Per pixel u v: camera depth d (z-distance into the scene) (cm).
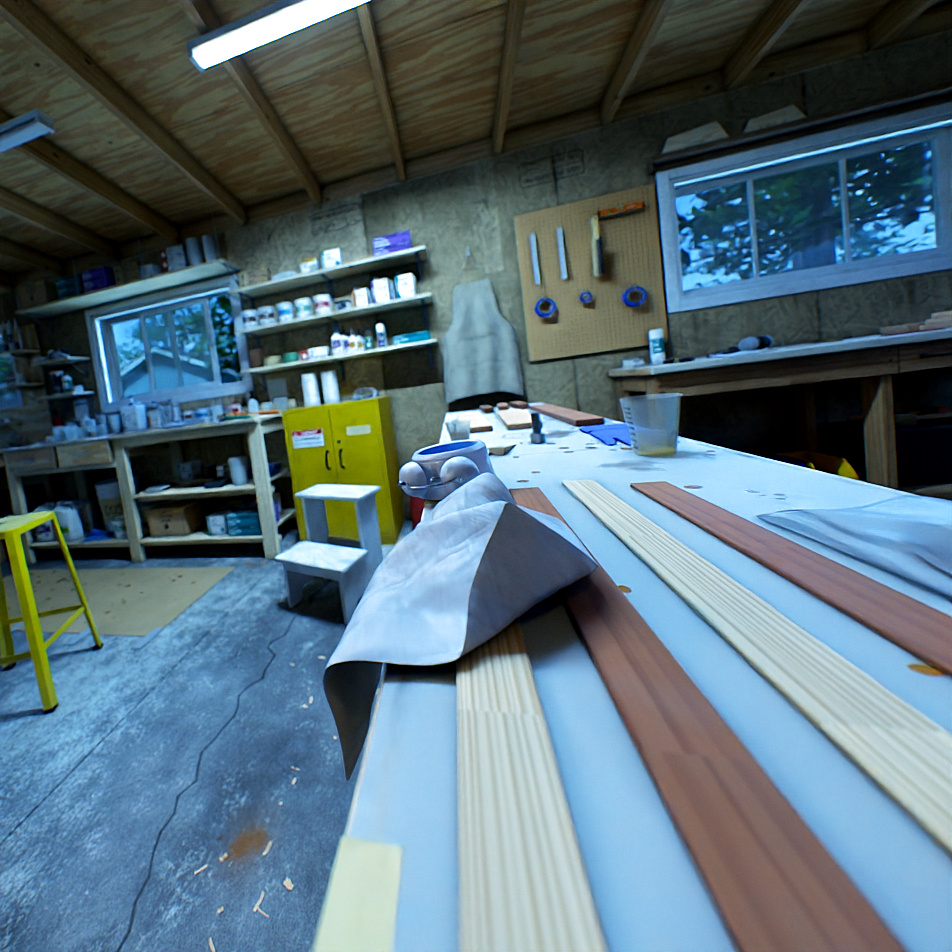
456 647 21.9
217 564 245.2
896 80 194.6
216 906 75.2
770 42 184.6
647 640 20.8
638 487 45.3
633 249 227.5
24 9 143.0
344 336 271.3
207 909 74.9
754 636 20.0
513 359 243.8
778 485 41.4
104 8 151.5
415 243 261.0
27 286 320.3
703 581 25.4
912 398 203.6
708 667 19.1
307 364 276.2
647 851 12.3
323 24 166.7
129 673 149.3
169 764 107.5
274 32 147.9
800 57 204.6
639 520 36.1
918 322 200.4
